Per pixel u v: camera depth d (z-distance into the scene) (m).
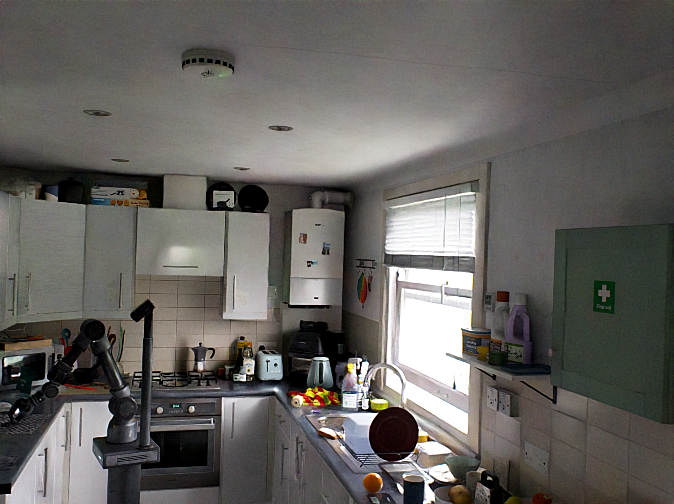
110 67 1.887
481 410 2.832
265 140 3.034
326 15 1.421
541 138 2.456
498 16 1.394
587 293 1.893
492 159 2.823
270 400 4.371
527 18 1.400
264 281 4.640
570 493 2.206
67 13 1.460
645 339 1.660
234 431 4.310
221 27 1.519
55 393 3.242
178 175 4.536
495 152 2.797
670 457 1.784
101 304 4.354
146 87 2.108
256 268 4.625
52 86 2.136
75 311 4.285
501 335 2.486
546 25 1.438
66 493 4.041
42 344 4.265
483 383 2.822
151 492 4.174
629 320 1.719
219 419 4.281
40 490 3.182
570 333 1.965
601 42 1.536
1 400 3.828
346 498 2.684
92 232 4.336
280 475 4.120
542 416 2.382
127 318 4.705
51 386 3.230
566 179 2.298
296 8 1.386
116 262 4.377
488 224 2.834
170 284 4.782
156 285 4.756
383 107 2.282
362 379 3.838
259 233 4.628
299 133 2.828
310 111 2.384
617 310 1.766
